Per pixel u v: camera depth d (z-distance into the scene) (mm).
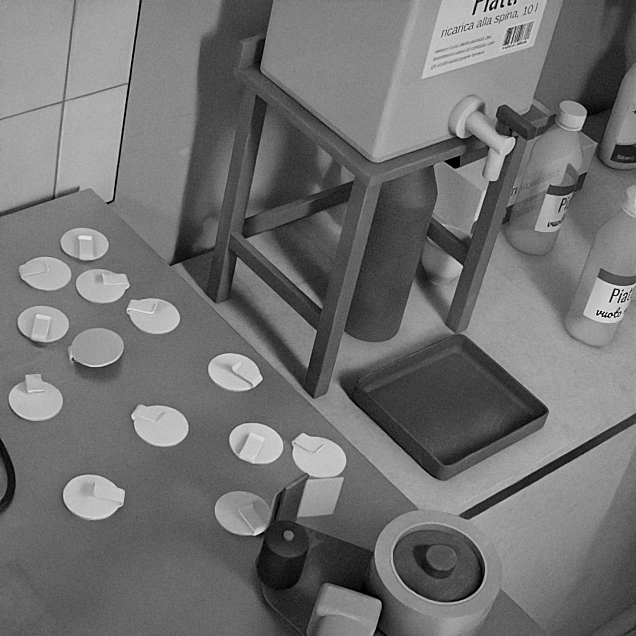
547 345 1775
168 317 1433
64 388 1338
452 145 1500
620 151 2080
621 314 1765
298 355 1678
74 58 1473
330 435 1358
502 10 1428
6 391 1321
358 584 1220
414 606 1148
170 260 1771
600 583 2189
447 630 1158
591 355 1777
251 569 1222
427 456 1565
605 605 2279
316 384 1615
